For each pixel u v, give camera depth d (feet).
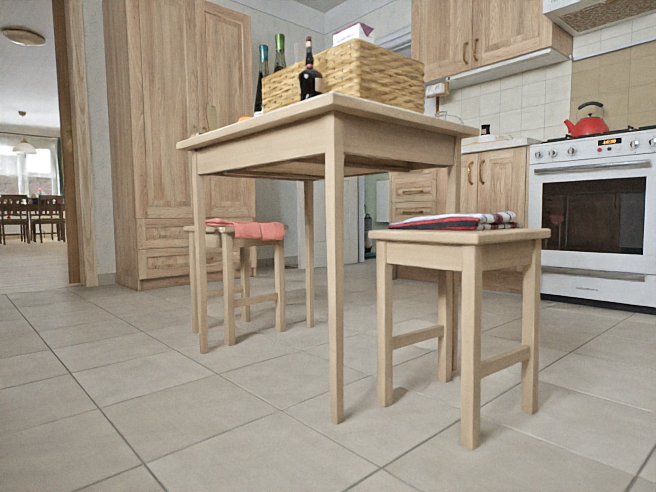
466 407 2.901
